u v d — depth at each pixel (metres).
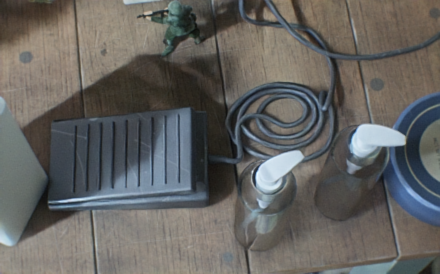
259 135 0.855
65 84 0.871
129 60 0.881
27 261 0.809
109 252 0.813
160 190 0.790
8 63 0.878
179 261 0.810
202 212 0.827
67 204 0.812
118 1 0.905
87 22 0.896
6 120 0.670
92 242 0.816
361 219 0.827
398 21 0.901
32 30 0.892
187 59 0.882
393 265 1.074
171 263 0.810
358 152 0.687
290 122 0.860
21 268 0.806
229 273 0.807
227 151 0.849
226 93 0.870
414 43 0.892
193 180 0.789
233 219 0.825
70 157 0.821
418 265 1.094
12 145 0.704
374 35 0.895
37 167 0.786
